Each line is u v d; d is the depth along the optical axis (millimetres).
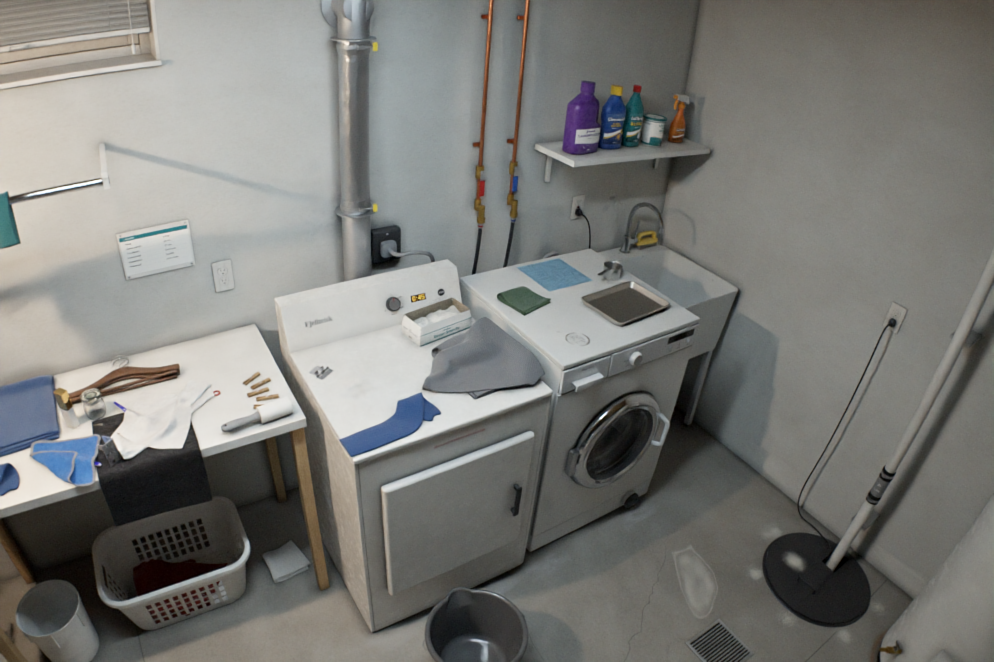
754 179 2661
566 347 2114
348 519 1944
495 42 2205
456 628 2162
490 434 1949
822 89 2250
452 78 2192
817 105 2291
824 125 2291
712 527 2721
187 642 2057
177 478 1678
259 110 1881
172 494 1694
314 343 2119
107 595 1928
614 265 2598
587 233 2976
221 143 1867
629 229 3025
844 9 2062
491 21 2111
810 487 2769
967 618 1651
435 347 2089
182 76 1695
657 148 2650
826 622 2268
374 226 2336
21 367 1821
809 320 2593
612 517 2755
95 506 2229
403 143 2225
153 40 1627
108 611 2108
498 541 2239
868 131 2135
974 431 2024
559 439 2228
